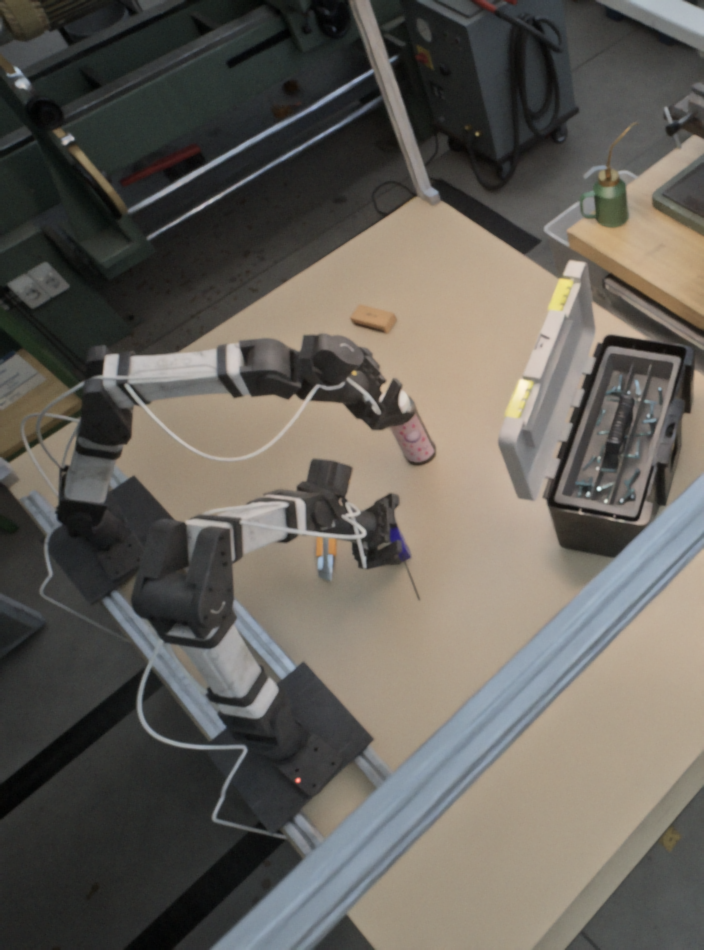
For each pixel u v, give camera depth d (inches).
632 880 71.64
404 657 51.44
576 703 49.57
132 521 55.64
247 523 38.01
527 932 43.23
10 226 91.56
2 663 84.06
